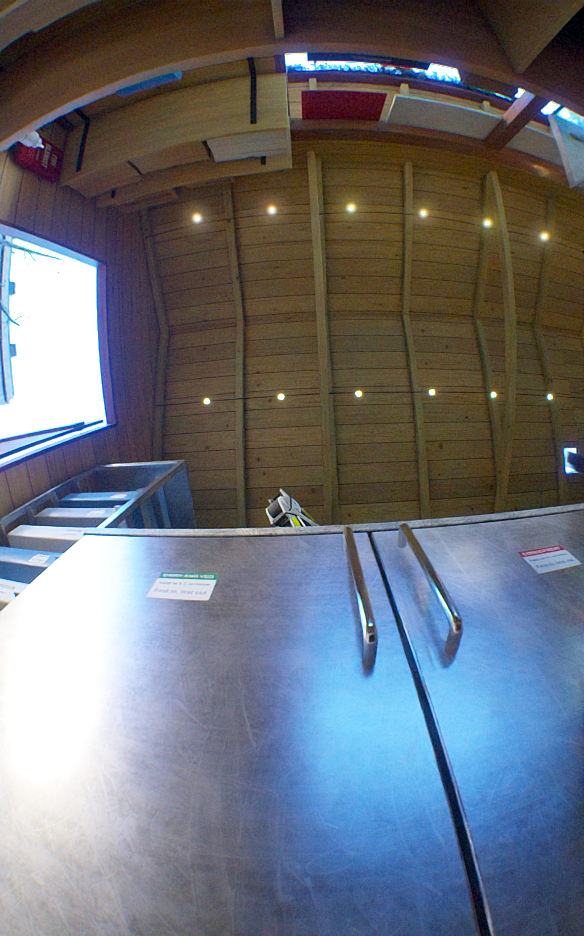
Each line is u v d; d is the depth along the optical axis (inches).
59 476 47.77
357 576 16.22
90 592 17.61
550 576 16.56
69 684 10.73
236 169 46.64
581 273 74.02
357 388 87.81
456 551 20.90
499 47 11.43
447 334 88.59
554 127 27.41
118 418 68.03
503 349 87.81
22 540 31.87
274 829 6.12
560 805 4.79
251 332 90.12
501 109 45.64
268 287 84.54
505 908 2.22
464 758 7.79
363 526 25.59
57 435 50.68
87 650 12.98
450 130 44.48
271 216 72.09
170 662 12.97
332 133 48.43
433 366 87.83
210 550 23.00
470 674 11.37
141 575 19.79
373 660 12.65
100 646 13.39
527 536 21.47
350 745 9.10
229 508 86.03
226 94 31.19
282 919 3.16
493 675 11.02
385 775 7.78
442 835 5.29
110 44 11.43
